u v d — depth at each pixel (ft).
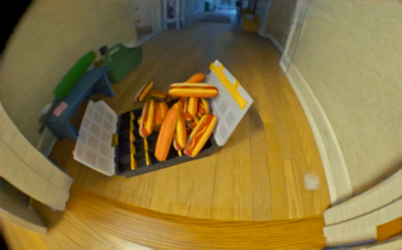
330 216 1.095
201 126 1.389
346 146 1.279
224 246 1.026
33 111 0.835
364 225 0.612
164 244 0.982
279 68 3.018
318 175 1.494
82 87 1.290
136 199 1.191
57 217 0.815
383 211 0.473
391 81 0.554
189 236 1.052
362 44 0.795
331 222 1.051
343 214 0.923
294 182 1.430
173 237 1.030
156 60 2.789
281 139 1.752
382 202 0.524
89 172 1.245
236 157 1.554
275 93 2.330
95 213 0.998
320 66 1.732
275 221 1.182
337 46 1.241
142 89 1.962
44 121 0.857
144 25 4.437
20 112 0.558
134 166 1.284
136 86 2.173
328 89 1.612
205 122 1.401
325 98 1.699
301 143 1.750
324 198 1.325
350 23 0.840
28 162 0.470
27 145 0.462
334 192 1.309
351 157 1.179
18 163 0.328
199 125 1.408
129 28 2.762
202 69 2.576
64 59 1.208
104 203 1.080
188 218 1.154
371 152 0.888
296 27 2.255
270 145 1.685
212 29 4.887
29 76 0.570
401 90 0.454
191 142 1.316
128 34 2.845
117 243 0.907
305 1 1.616
